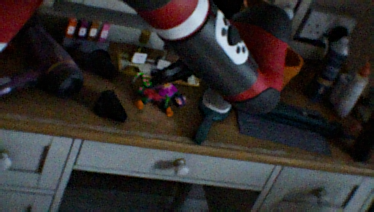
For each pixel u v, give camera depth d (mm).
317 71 2111
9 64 1830
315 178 2005
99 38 1968
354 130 2107
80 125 1752
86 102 1820
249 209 2049
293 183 2015
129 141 1783
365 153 1985
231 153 1868
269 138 1946
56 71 1761
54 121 1733
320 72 2099
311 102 2140
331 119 2110
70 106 1790
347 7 2262
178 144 1821
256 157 1891
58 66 1766
